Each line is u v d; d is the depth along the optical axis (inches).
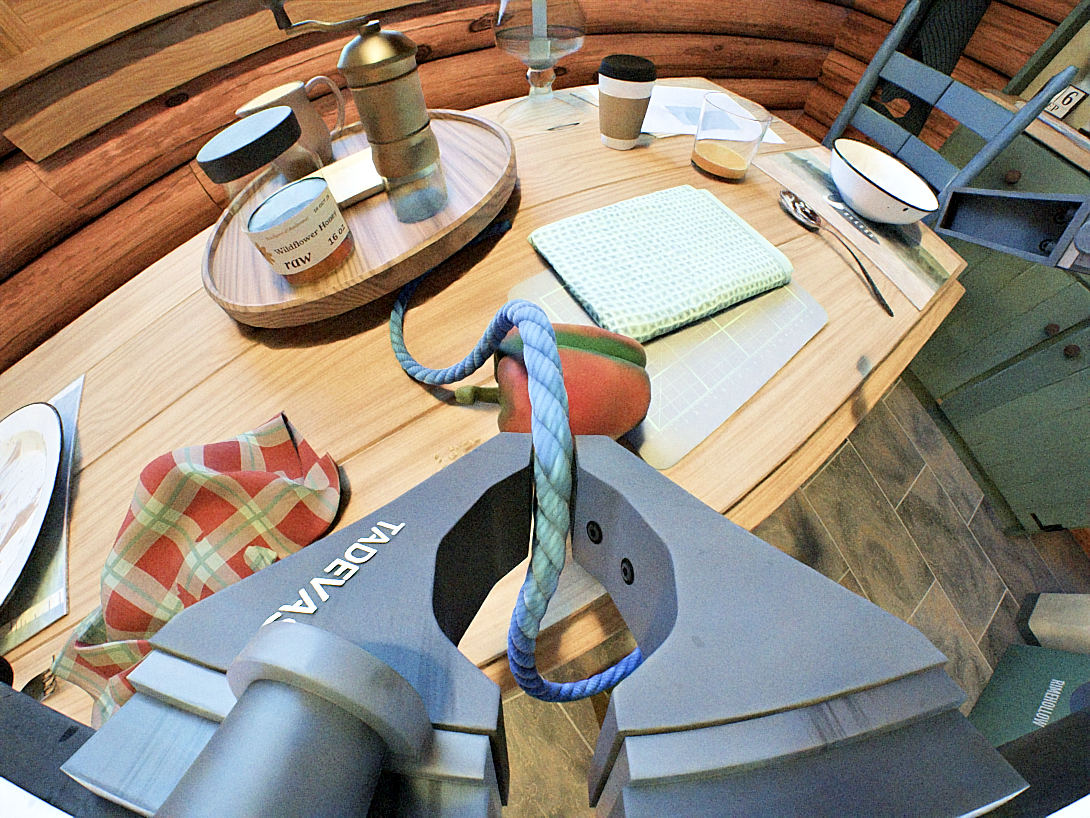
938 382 36.47
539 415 3.59
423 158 8.32
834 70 37.46
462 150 12.13
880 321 10.84
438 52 22.15
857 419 10.42
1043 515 27.15
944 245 13.57
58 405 9.40
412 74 6.35
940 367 35.48
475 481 2.80
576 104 17.34
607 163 14.16
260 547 7.28
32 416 8.34
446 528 2.17
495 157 11.77
